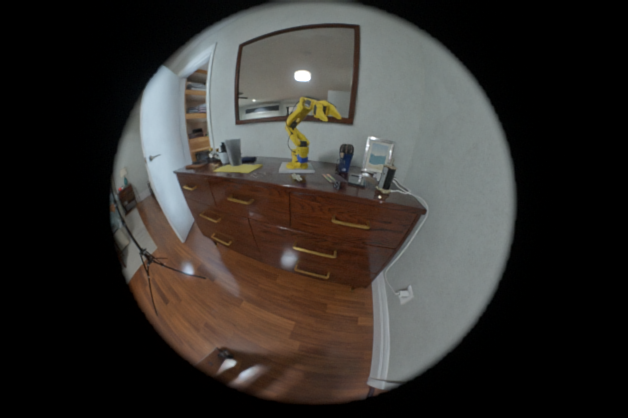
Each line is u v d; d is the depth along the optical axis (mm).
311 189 395
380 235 433
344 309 696
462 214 262
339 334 544
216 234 791
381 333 453
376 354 365
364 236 453
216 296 648
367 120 628
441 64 189
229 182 484
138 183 1323
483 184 174
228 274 833
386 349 335
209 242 1076
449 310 176
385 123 607
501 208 97
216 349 292
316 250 562
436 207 411
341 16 252
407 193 432
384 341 388
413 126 562
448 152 341
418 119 530
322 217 454
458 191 291
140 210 1177
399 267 595
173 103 682
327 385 232
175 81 529
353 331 555
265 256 725
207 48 396
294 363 369
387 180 375
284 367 337
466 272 183
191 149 1284
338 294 797
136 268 405
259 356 373
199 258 884
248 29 345
